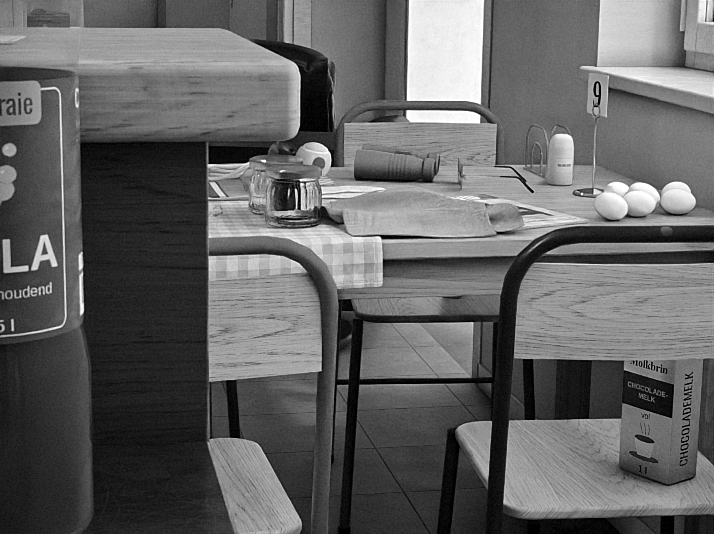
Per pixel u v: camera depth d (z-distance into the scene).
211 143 3.842
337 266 2.175
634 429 2.082
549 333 1.861
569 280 1.847
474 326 4.137
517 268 1.830
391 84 5.111
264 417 3.814
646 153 2.914
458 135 3.348
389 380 3.432
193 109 0.724
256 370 1.765
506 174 2.861
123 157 0.781
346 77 5.195
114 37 0.889
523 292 1.851
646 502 1.988
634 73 3.012
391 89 5.113
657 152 2.860
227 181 2.719
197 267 0.801
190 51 0.780
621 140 3.041
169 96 0.720
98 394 0.805
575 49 3.296
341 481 3.364
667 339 1.867
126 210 0.787
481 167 2.948
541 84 3.533
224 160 3.917
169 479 0.759
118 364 0.804
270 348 1.766
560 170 2.720
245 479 2.050
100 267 0.791
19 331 0.639
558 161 2.718
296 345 1.779
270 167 2.274
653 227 1.837
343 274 2.179
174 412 0.815
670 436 2.034
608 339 1.862
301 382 4.128
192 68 0.721
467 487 3.340
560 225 2.332
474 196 2.566
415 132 3.345
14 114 0.620
